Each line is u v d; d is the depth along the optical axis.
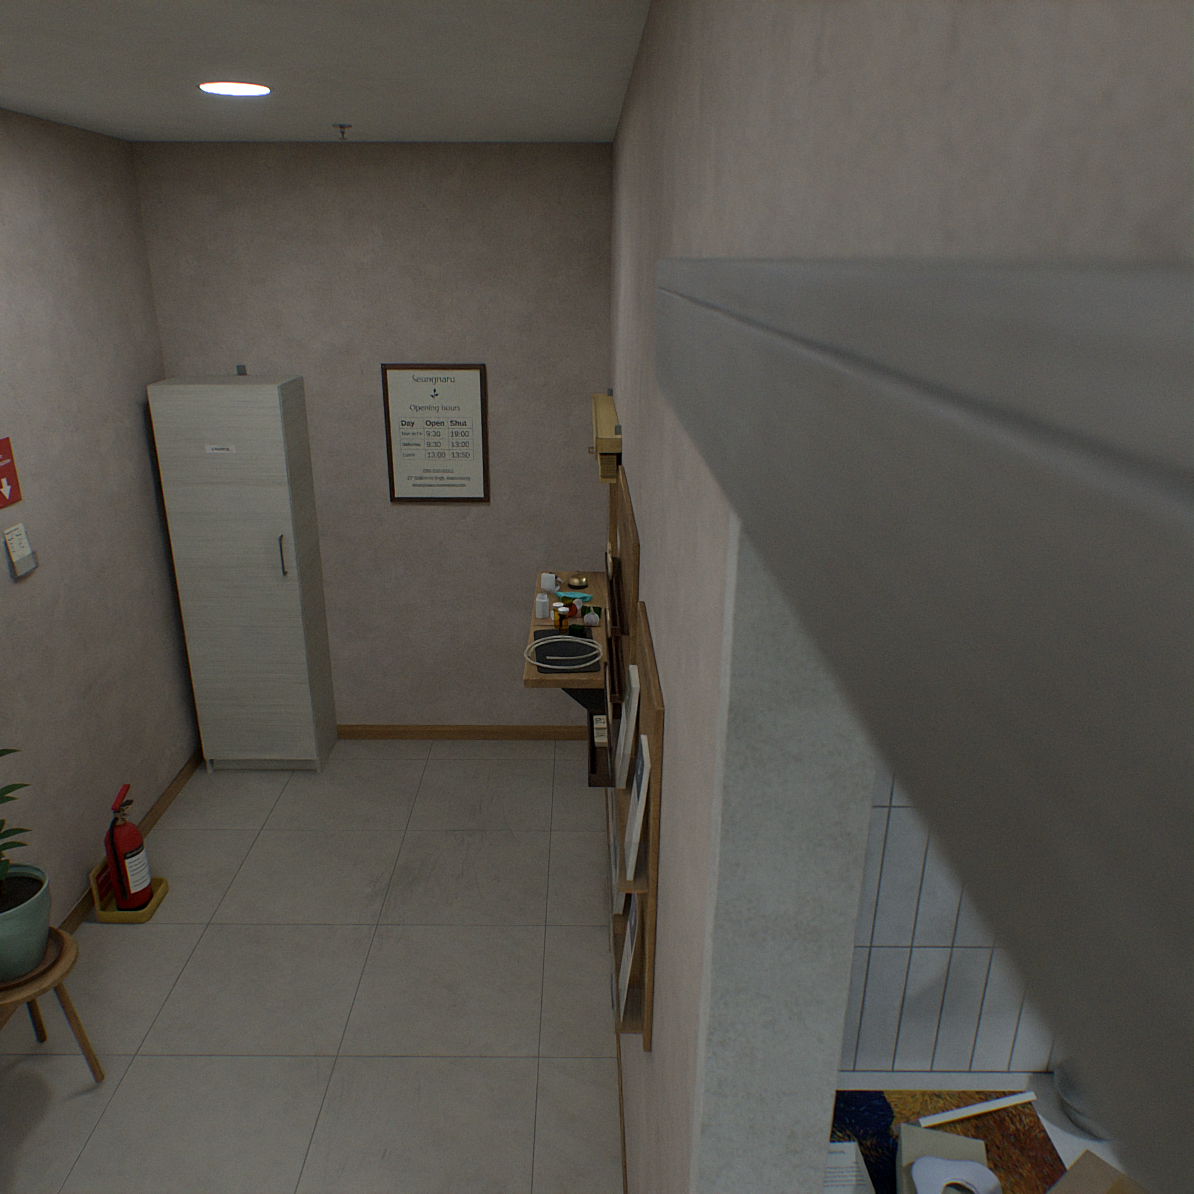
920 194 0.347
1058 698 0.114
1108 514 0.103
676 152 1.237
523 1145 2.564
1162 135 0.203
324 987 3.116
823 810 0.806
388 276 3.958
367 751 4.603
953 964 1.609
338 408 4.150
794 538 0.254
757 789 0.799
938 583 0.152
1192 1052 0.089
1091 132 0.231
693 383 0.482
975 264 0.141
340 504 4.302
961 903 1.566
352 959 3.241
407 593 4.451
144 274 3.903
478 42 2.025
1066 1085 1.651
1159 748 0.094
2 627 2.951
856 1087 1.660
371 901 3.532
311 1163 2.511
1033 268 0.122
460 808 4.129
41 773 3.168
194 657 4.179
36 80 2.477
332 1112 2.661
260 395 3.778
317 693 4.344
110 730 3.634
